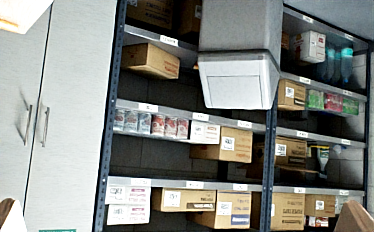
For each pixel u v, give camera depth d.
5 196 1.516
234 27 1.810
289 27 2.842
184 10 2.292
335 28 2.966
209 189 2.201
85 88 1.725
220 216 2.259
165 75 2.223
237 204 2.332
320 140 2.723
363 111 3.138
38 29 1.624
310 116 3.376
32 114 1.591
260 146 2.671
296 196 2.658
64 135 1.660
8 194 1.522
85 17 1.744
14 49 1.566
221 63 1.815
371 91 3.104
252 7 1.790
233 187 2.234
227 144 2.341
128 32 1.913
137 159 2.405
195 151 2.488
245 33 1.784
